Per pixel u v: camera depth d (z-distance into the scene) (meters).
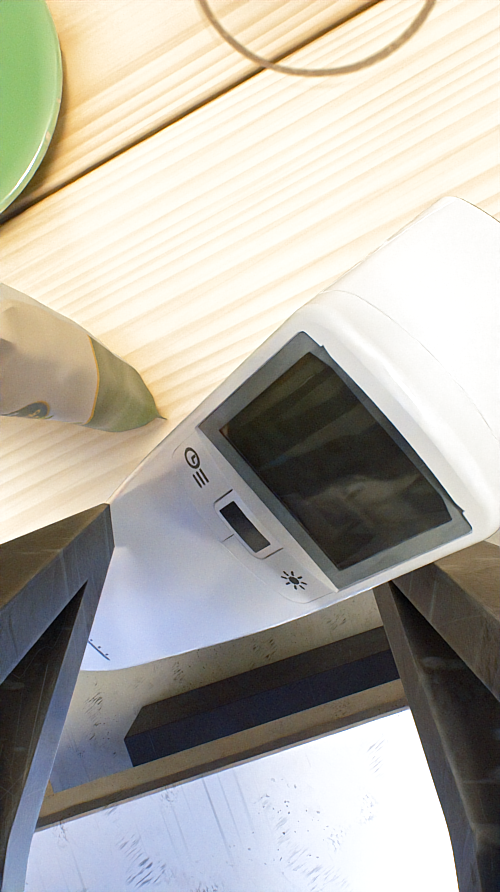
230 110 0.283
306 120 0.282
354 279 0.094
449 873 0.373
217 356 0.283
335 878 0.376
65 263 0.287
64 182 0.289
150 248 0.285
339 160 0.281
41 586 0.106
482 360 0.093
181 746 0.783
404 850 0.374
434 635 0.120
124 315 0.285
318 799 0.377
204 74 0.284
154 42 0.285
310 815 0.377
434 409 0.086
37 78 0.268
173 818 0.381
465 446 0.087
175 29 0.285
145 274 0.285
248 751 0.390
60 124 0.287
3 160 0.269
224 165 0.283
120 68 0.286
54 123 0.268
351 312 0.089
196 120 0.284
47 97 0.267
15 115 0.270
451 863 0.373
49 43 0.267
